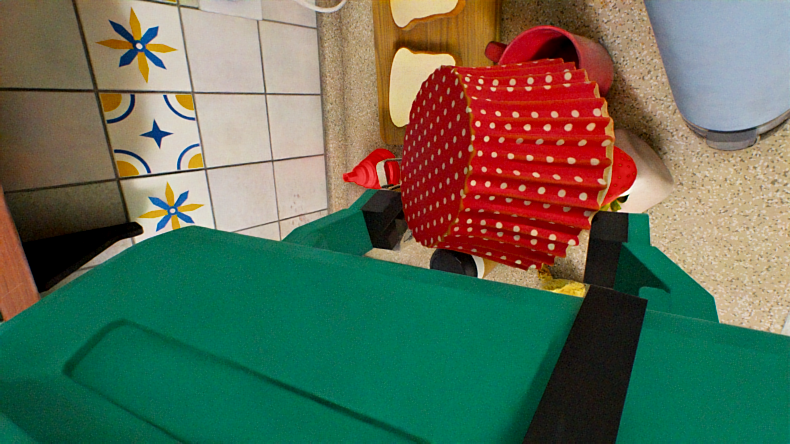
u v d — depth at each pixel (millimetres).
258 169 576
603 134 97
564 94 101
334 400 67
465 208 96
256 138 563
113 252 461
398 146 598
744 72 206
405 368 69
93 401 75
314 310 85
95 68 410
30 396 73
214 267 106
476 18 444
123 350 89
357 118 644
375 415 63
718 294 369
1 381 77
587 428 52
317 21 597
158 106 461
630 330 66
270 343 80
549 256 114
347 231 135
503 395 62
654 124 370
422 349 72
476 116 92
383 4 528
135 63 435
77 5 389
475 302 79
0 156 372
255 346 80
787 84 227
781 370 58
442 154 106
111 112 429
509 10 435
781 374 57
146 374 82
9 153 377
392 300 84
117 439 64
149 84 449
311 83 610
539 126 96
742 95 231
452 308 79
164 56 454
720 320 373
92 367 86
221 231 123
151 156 468
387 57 546
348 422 66
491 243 110
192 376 79
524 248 111
